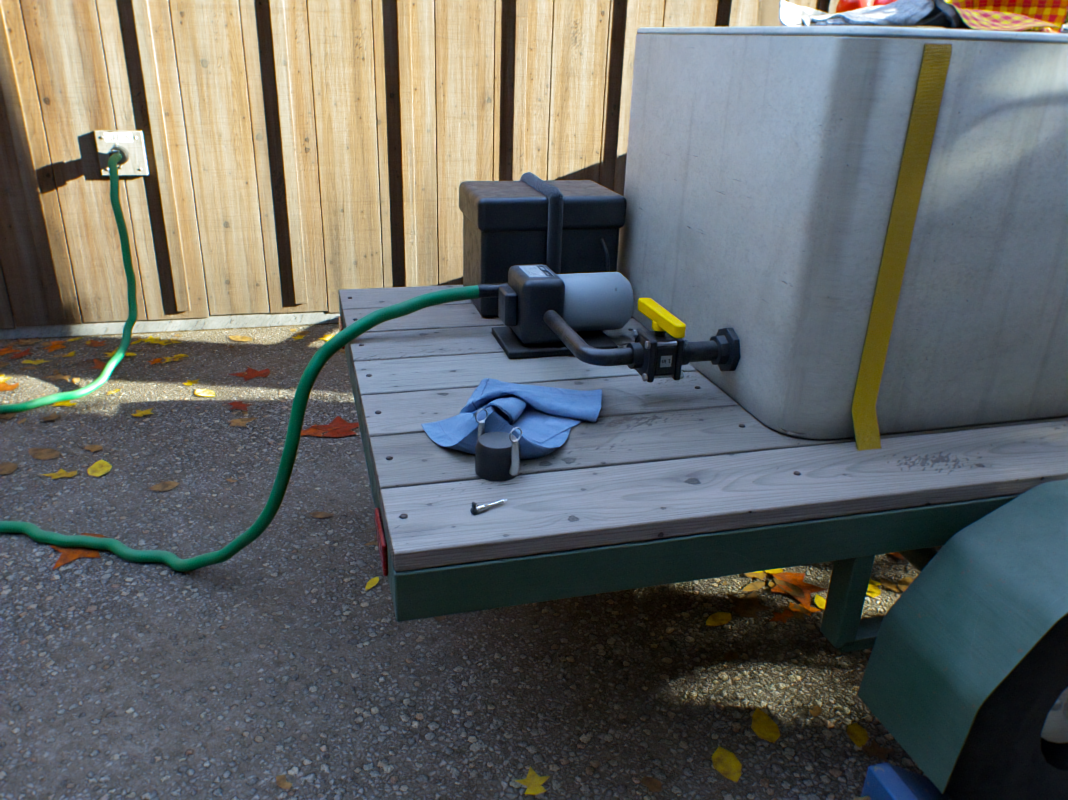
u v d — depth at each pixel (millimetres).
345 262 3078
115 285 2903
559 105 3056
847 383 1148
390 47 2832
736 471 1090
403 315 1509
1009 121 1051
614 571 979
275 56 2739
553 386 1337
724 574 1026
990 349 1190
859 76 993
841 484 1066
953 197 1073
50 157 2710
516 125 3028
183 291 2954
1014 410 1250
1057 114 1065
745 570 1032
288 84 2781
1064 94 1056
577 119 3093
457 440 1142
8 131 2642
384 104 2898
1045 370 1234
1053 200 1116
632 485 1046
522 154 3075
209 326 3048
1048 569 985
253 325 3088
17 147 2651
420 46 2855
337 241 3041
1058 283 1175
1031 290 1167
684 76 1377
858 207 1048
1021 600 975
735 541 1009
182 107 2758
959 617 1025
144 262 2898
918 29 974
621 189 3228
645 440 1166
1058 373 1243
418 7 2806
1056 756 1281
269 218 2948
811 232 1083
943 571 1069
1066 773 1126
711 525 993
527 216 1576
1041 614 950
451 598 933
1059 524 1026
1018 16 1117
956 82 1010
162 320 2997
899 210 1057
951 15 1101
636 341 1273
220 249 2946
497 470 1037
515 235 1593
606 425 1207
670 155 1451
